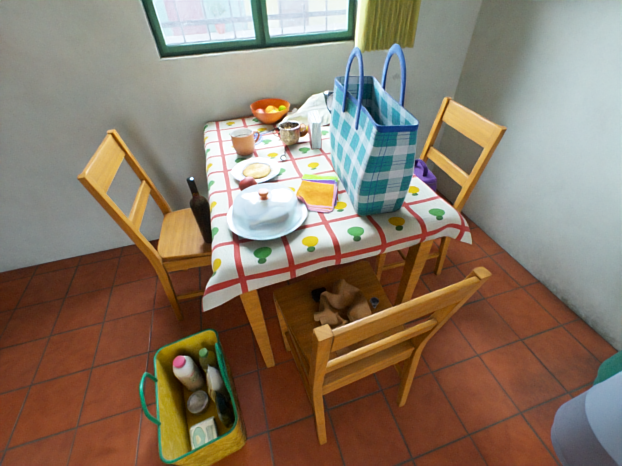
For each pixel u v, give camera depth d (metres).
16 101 1.289
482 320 1.470
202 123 1.581
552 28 1.302
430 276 1.685
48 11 1.140
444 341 1.394
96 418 1.192
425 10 1.543
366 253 0.866
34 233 1.703
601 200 1.268
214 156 1.253
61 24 1.174
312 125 1.204
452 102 1.326
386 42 1.531
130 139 1.527
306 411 1.190
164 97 1.448
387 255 1.815
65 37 1.202
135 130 1.506
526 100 1.485
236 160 1.227
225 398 1.101
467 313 1.501
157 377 1.053
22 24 1.142
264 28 1.406
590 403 0.920
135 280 1.722
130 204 1.762
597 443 0.874
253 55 1.443
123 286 1.691
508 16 1.477
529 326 1.439
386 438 1.115
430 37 1.643
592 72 1.199
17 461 1.093
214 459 1.038
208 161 1.233
